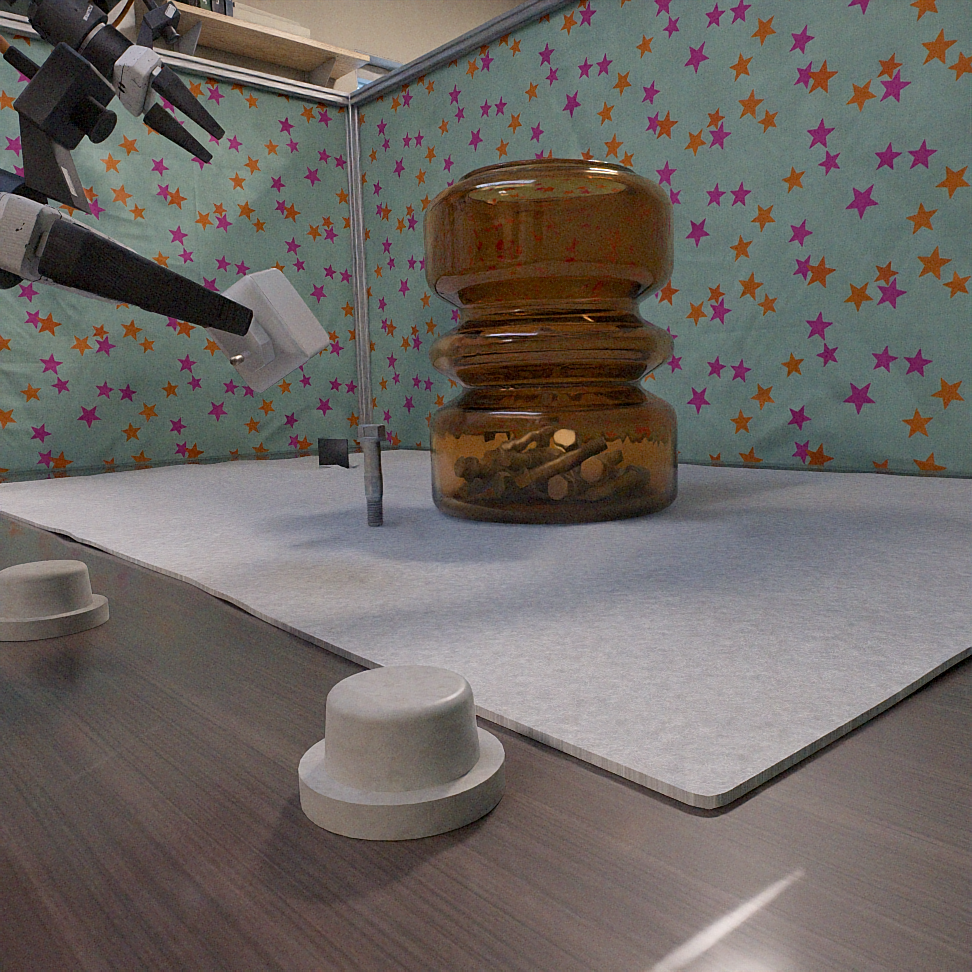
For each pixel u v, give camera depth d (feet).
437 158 4.511
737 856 0.577
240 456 4.677
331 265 5.011
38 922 0.528
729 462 3.354
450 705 0.646
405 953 0.488
